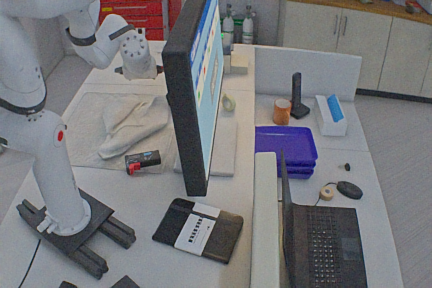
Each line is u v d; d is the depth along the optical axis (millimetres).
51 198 821
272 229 706
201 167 855
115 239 920
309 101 1871
